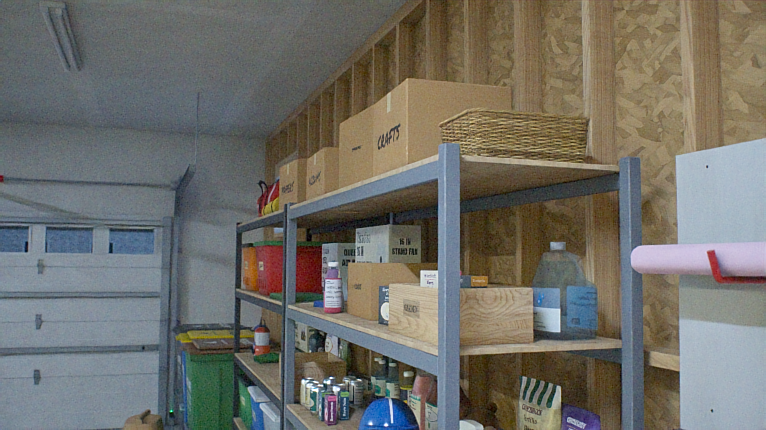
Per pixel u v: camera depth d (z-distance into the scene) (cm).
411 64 362.6
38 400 651.6
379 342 197.1
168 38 413.3
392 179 191.3
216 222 724.6
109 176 691.9
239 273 496.4
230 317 722.9
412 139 199.4
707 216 157.8
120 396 676.7
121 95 558.0
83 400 665.1
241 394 470.8
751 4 159.5
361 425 232.5
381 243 294.7
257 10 366.4
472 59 282.8
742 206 148.4
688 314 162.3
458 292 157.4
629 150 199.7
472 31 283.7
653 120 190.5
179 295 707.1
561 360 228.4
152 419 513.7
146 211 701.7
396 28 364.8
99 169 689.1
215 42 420.9
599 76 204.8
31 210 665.5
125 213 694.7
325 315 258.6
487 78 284.6
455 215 158.4
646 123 193.1
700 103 164.9
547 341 178.0
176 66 473.6
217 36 409.5
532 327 174.2
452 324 156.4
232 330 629.7
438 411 157.2
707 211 157.8
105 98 568.5
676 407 178.3
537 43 246.1
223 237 726.0
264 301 378.9
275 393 343.4
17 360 647.9
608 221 202.4
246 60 458.9
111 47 430.8
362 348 427.6
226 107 601.0
